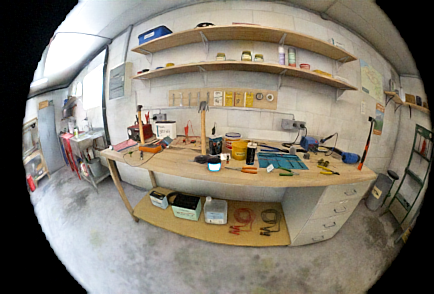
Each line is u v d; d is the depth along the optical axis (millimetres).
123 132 1311
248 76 949
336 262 469
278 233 896
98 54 930
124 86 988
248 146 648
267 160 715
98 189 1246
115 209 1048
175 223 977
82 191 1025
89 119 1385
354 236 637
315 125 988
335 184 497
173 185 1435
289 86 924
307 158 742
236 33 728
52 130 851
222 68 892
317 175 549
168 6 695
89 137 1055
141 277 420
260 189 1279
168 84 1050
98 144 1511
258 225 1011
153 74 898
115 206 1094
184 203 1047
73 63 696
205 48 856
